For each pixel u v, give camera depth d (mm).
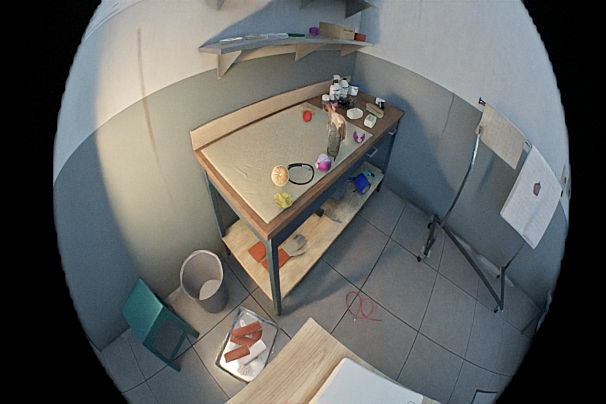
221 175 873
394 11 1469
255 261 1293
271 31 1077
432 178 1904
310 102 1577
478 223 1626
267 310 1268
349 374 361
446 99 1507
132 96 579
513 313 1006
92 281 488
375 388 329
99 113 435
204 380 801
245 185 840
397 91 1831
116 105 514
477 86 1223
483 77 1141
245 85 1124
